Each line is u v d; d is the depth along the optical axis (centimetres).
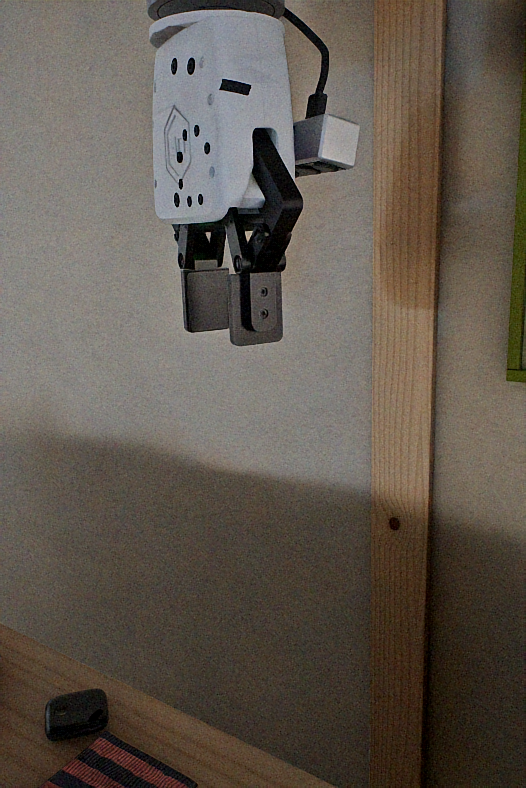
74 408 123.8
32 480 136.3
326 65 39.6
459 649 89.6
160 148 40.1
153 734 41.8
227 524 108.4
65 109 108.7
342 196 84.9
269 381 97.6
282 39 35.3
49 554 138.6
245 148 34.4
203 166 35.4
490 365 79.0
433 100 74.6
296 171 41.5
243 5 36.3
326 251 87.9
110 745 40.6
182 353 105.9
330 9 80.6
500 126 72.8
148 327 108.8
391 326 83.3
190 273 42.8
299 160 39.0
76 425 124.6
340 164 38.1
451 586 88.2
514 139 72.3
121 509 122.5
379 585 92.6
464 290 78.9
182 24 34.6
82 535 130.8
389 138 78.3
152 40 37.6
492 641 86.6
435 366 82.4
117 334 113.2
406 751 96.2
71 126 108.8
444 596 89.1
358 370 89.0
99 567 130.0
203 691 120.7
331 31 81.1
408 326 82.0
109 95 102.9
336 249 87.0
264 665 110.6
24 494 139.0
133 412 115.2
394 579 91.0
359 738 102.6
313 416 94.6
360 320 87.3
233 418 102.9
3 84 115.7
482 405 80.6
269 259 36.4
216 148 34.2
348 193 84.4
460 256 78.3
